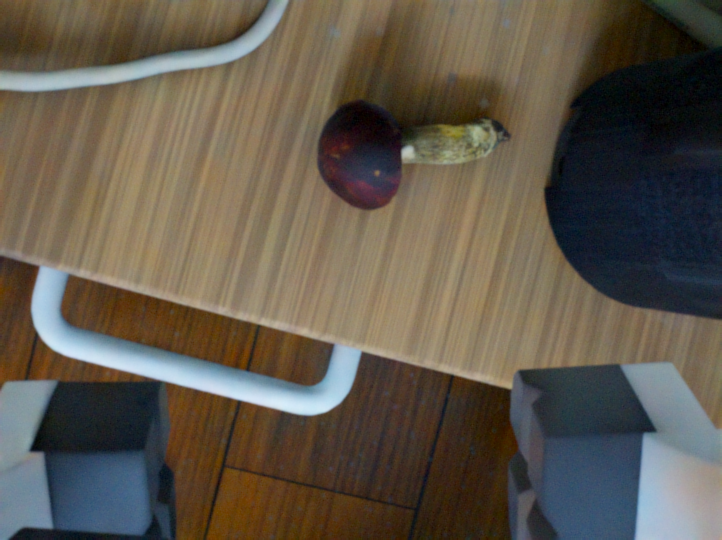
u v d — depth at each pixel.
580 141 0.437
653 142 0.384
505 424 1.323
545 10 0.463
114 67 0.416
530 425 0.111
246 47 0.430
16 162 0.418
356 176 0.420
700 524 0.100
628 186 0.398
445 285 0.458
